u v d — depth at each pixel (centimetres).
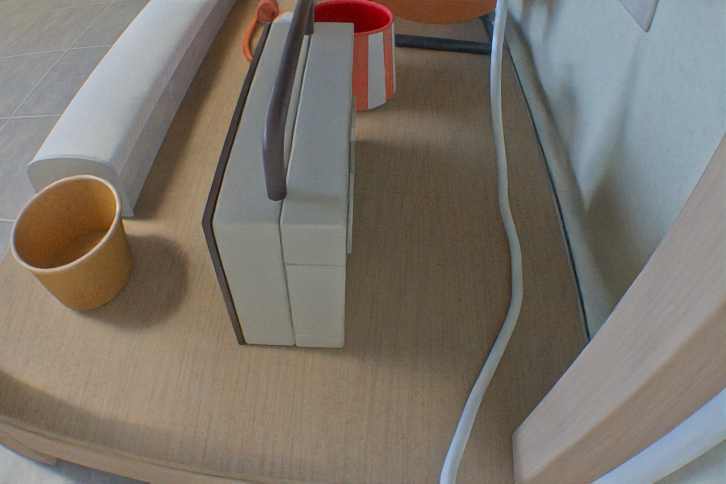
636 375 15.6
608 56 38.6
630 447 21.0
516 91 53.5
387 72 48.0
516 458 27.3
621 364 16.9
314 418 29.2
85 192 34.1
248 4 65.5
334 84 31.3
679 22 27.0
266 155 22.5
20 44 88.9
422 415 29.7
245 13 63.4
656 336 14.7
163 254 36.6
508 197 42.4
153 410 28.5
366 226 39.4
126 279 34.3
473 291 35.9
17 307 32.2
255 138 27.5
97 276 30.6
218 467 26.6
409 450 28.2
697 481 21.6
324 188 25.2
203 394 29.6
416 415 29.7
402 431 28.9
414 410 29.9
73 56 83.4
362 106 48.6
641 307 16.0
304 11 30.2
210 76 52.6
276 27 36.4
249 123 28.3
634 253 33.9
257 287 27.2
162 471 28.4
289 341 31.8
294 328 30.6
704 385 15.5
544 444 23.3
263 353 31.9
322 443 28.2
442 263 37.5
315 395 30.2
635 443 20.5
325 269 26.0
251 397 29.8
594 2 40.7
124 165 36.9
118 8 97.6
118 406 28.4
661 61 29.9
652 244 31.4
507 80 54.9
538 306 35.3
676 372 14.5
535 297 35.8
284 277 26.8
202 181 41.8
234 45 57.3
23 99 74.1
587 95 43.5
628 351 16.5
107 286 32.1
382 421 29.3
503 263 37.7
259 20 60.7
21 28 94.7
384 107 49.7
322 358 32.0
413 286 36.0
